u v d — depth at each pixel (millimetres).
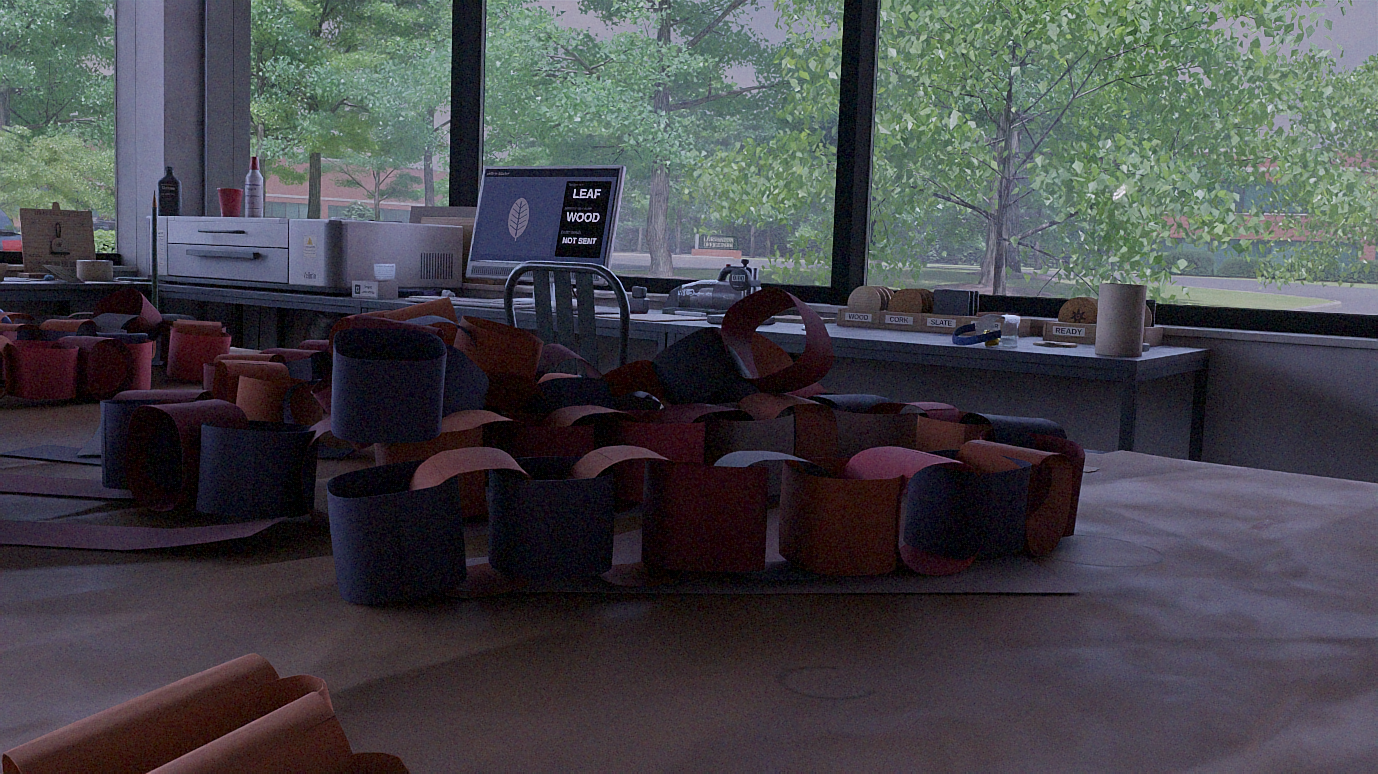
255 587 492
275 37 35976
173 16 5055
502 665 417
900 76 10360
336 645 430
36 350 971
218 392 866
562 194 4044
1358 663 450
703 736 362
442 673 407
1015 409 3372
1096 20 7905
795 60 9089
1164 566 589
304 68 37762
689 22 28731
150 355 1076
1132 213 7870
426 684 396
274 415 801
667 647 442
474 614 473
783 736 364
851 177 3678
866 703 393
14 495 653
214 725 222
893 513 533
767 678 413
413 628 453
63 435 850
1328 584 565
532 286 4463
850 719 379
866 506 525
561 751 347
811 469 547
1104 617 499
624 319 2505
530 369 745
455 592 496
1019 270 40430
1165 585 554
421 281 4385
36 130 38047
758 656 436
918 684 413
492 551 512
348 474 510
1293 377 2962
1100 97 12159
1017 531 574
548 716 373
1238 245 8161
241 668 233
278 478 585
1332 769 352
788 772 338
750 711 383
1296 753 363
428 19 38636
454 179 4640
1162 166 8024
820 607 500
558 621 468
